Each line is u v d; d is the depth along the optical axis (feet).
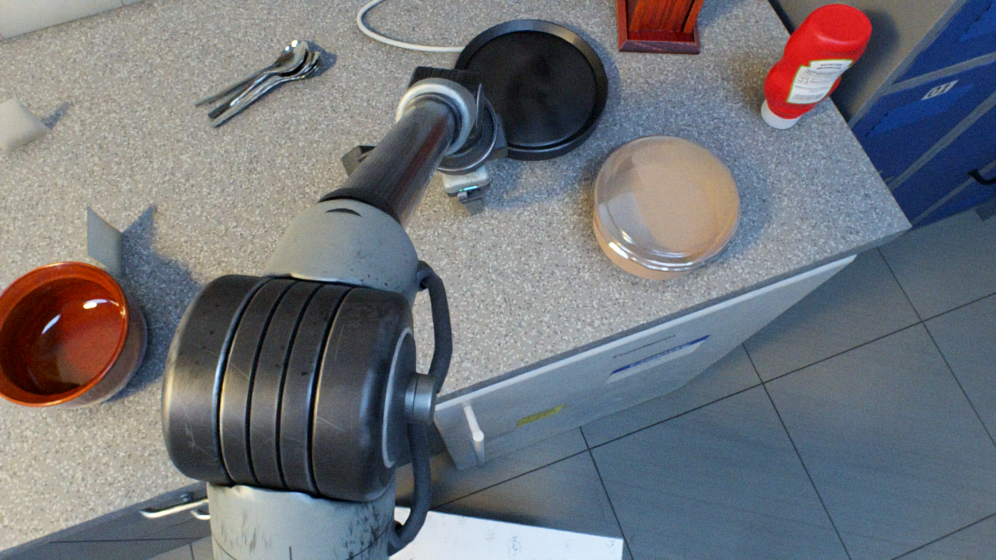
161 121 2.554
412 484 4.949
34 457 2.110
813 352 5.328
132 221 2.404
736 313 2.786
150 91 2.602
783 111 2.446
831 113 2.590
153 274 2.333
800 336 5.373
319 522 0.628
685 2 2.526
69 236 2.382
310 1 2.764
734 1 2.782
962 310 5.460
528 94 2.536
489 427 3.290
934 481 4.980
